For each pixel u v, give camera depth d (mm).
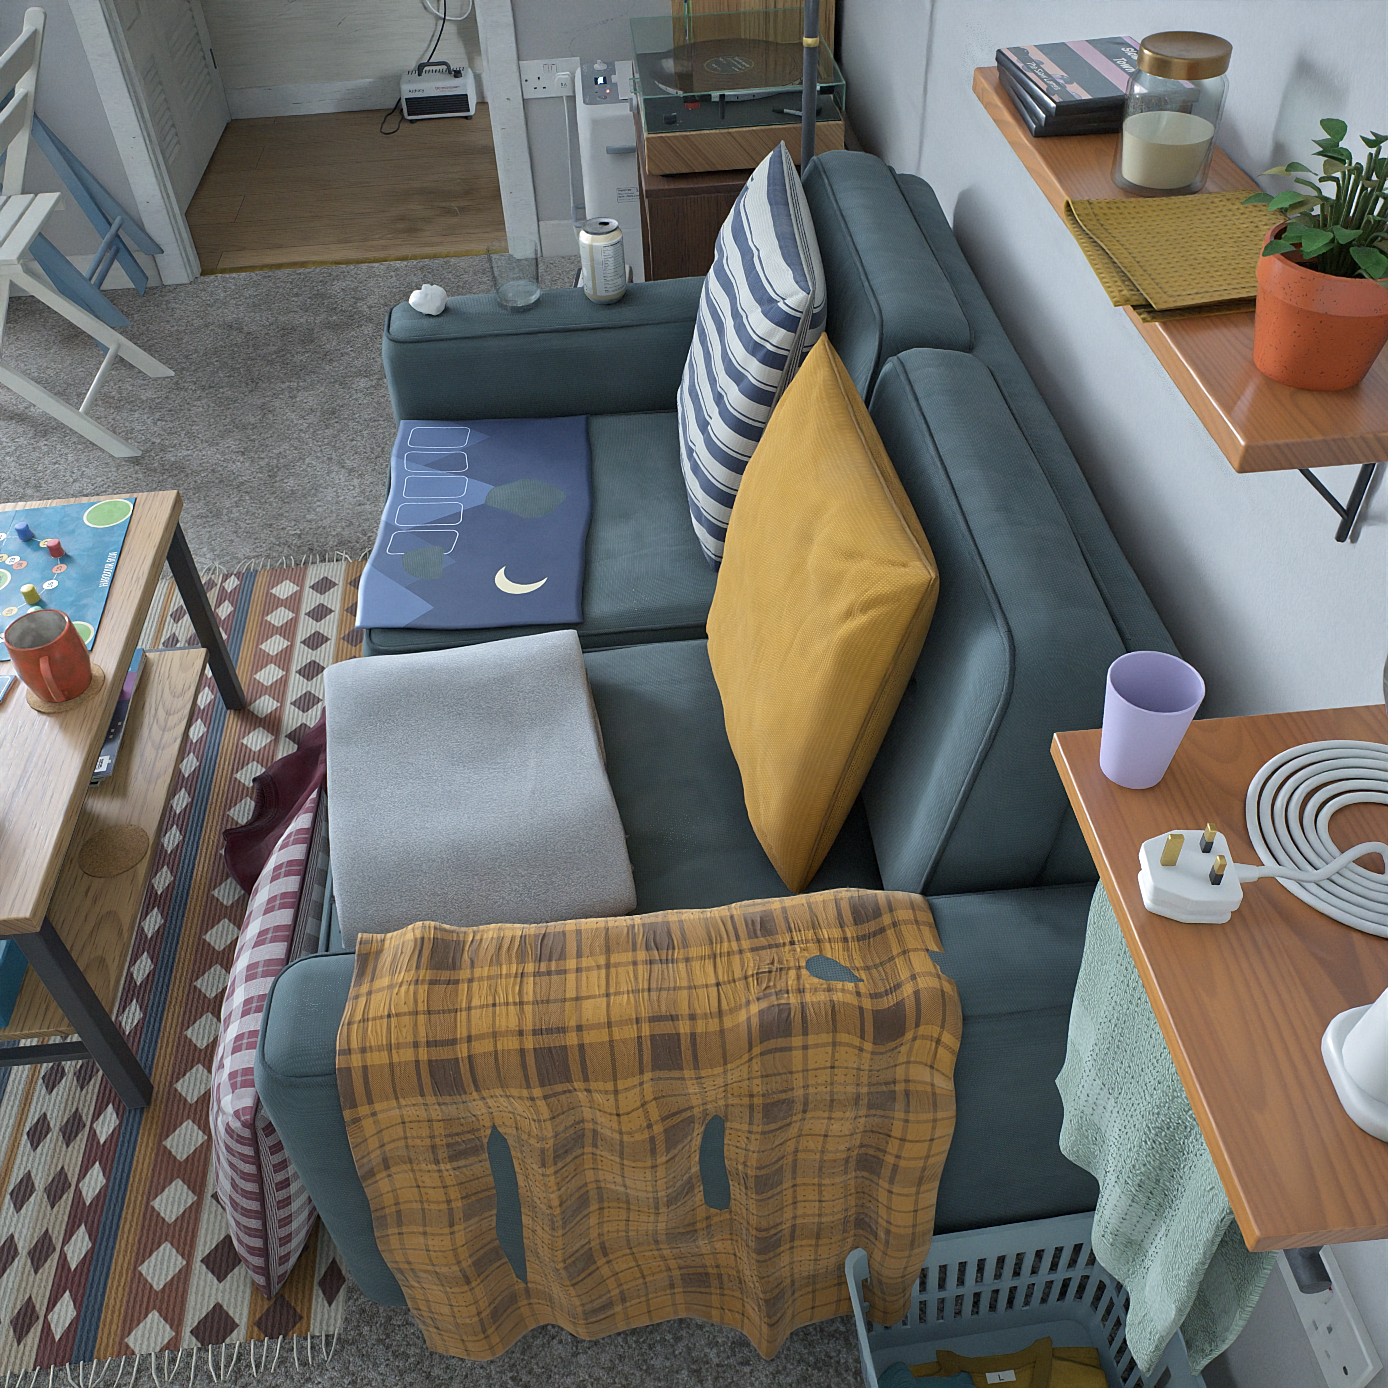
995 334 1485
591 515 1847
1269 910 715
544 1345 1469
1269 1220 592
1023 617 1063
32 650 1559
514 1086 1070
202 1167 1634
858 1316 1268
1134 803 775
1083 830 778
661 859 1404
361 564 2525
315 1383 1449
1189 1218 760
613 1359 1455
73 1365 1472
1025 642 1045
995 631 1069
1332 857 734
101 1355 1477
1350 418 759
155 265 3395
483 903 1304
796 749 1260
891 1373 1278
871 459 1239
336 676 1486
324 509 2667
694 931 1144
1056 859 1187
